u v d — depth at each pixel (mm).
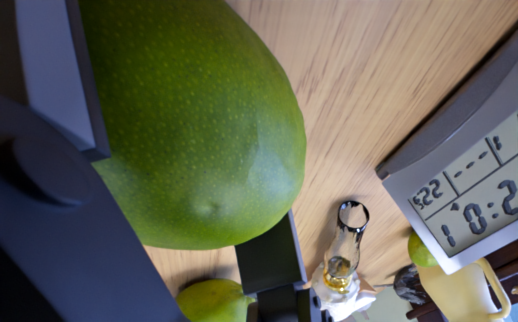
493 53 140
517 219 172
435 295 564
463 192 175
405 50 114
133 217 55
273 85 60
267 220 75
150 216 56
